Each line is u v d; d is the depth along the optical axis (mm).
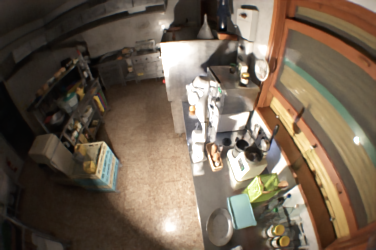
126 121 2868
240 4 1195
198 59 1571
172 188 1889
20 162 1739
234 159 1226
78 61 2104
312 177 790
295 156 940
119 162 2013
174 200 1764
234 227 842
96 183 1489
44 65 2751
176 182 1954
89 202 1629
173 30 1813
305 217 668
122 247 1242
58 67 3472
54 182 1746
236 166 1117
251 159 1010
